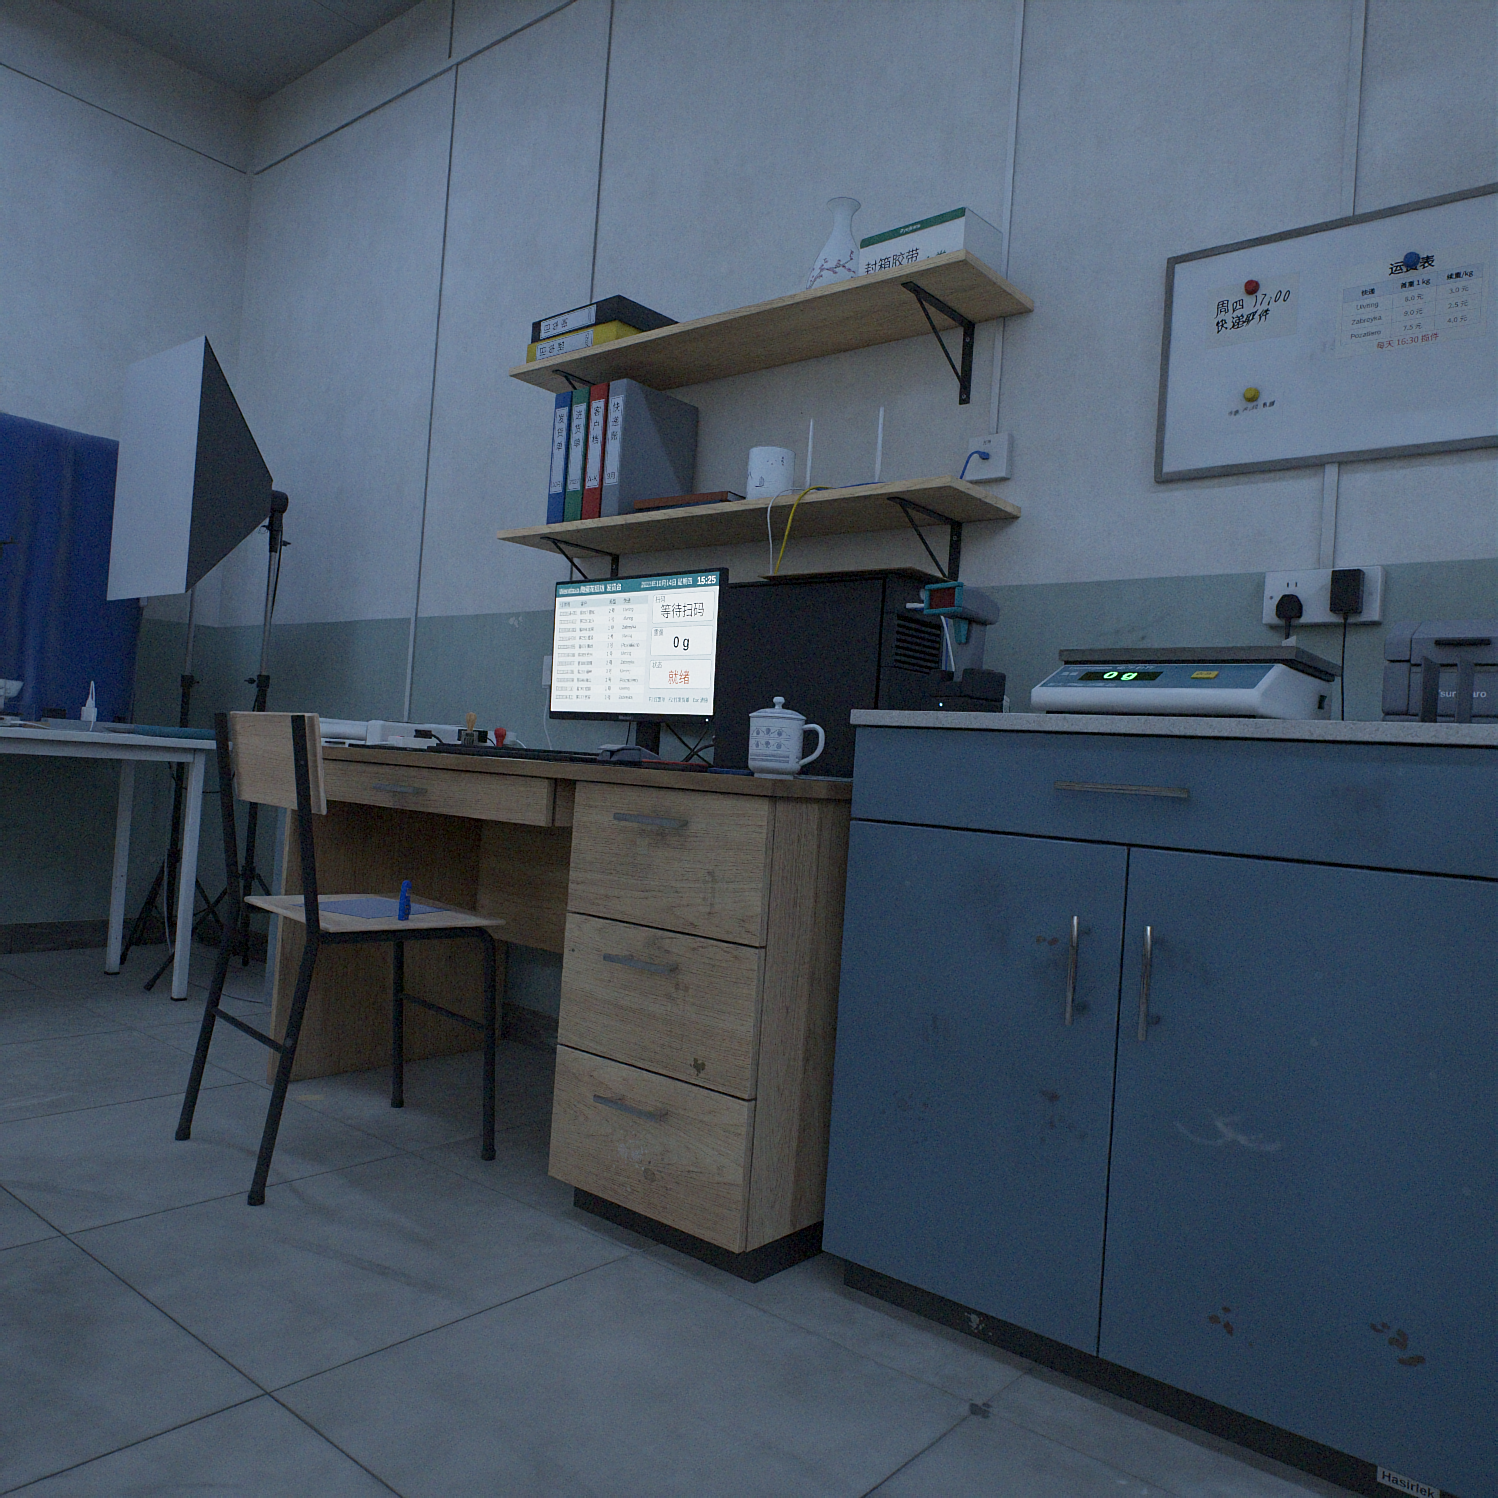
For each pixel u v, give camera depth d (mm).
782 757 1759
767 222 2724
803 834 1779
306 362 4027
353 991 2725
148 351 4098
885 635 1990
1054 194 2260
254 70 4147
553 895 2797
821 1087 1840
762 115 2754
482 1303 1627
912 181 2472
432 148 3617
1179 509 2069
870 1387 1473
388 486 3661
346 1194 1986
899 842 1689
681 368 2735
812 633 2087
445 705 3406
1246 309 2003
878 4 2556
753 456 2426
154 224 4096
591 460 2686
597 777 1925
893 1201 1660
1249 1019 1370
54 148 3847
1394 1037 1274
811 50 2670
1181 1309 1399
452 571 3422
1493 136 1794
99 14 3883
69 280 3897
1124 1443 1386
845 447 2542
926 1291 1674
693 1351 1533
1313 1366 1305
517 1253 1798
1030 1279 1523
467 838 2954
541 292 3237
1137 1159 1443
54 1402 1319
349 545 3784
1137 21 2173
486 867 2965
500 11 3435
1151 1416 1450
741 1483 1257
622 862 1897
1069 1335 1485
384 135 3796
